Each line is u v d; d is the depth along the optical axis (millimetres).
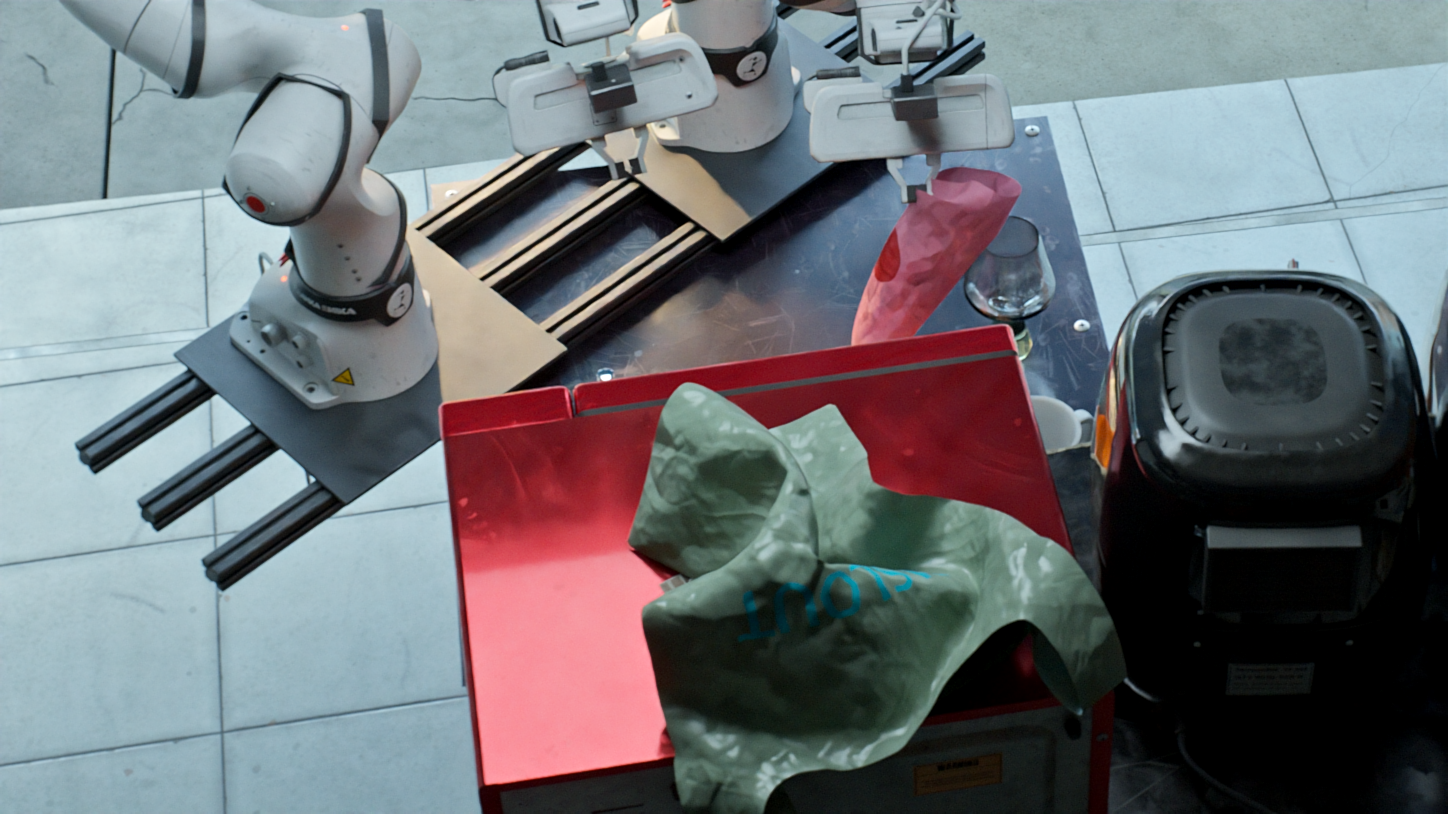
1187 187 4621
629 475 2594
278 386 3326
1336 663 2641
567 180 3587
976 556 2495
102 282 4539
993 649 2436
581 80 3029
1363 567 2567
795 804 2457
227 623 4099
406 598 4121
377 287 3227
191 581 4150
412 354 3310
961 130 3133
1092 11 4901
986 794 2491
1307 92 4758
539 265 3476
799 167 3540
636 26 4903
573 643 2474
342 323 3249
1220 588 2567
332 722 3984
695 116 3540
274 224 3060
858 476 2511
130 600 4130
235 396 3318
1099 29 4871
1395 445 2548
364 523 4212
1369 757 2722
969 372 2665
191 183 4680
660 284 3461
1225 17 4883
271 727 3981
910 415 2632
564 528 2556
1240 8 4897
